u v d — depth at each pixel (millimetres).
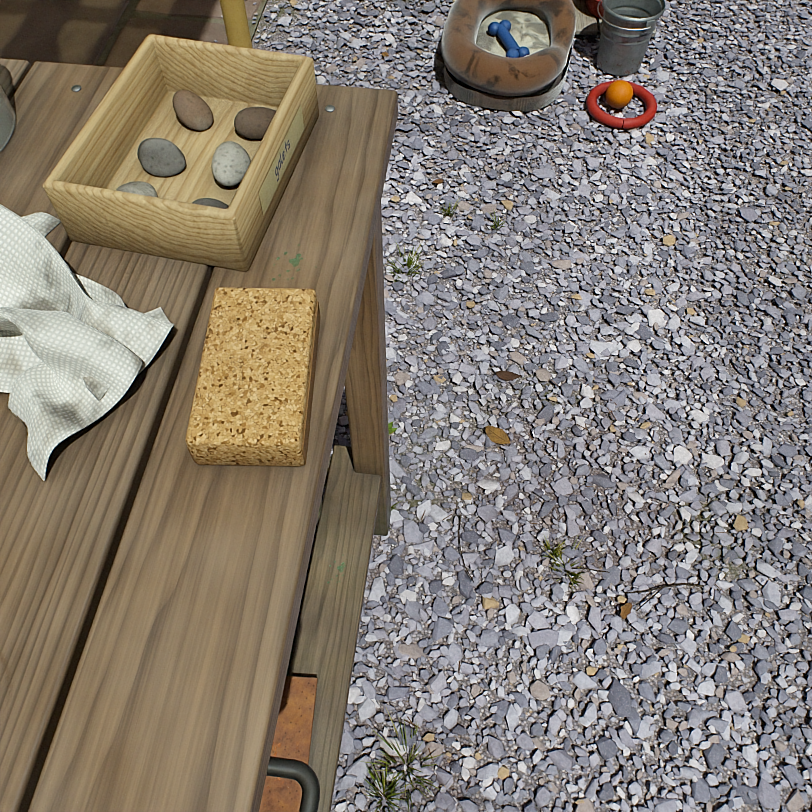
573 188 1712
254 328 450
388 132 590
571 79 1922
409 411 1400
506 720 1127
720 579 1237
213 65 576
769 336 1493
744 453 1347
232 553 406
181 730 360
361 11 2081
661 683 1153
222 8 733
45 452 422
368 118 598
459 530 1271
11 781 348
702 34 2025
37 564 403
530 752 1100
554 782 1082
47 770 351
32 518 417
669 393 1421
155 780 348
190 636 383
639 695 1146
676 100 1888
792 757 1091
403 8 2113
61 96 613
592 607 1204
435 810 1061
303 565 412
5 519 417
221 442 411
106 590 396
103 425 449
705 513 1291
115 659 377
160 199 478
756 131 1833
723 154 1777
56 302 484
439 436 1384
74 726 361
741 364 1469
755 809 1063
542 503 1312
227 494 425
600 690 1144
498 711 1125
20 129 591
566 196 1715
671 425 1397
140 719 362
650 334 1494
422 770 1083
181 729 360
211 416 418
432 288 1565
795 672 1153
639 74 1937
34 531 413
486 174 1738
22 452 439
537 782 1082
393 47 2004
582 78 1918
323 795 865
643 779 1085
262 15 2091
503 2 1968
